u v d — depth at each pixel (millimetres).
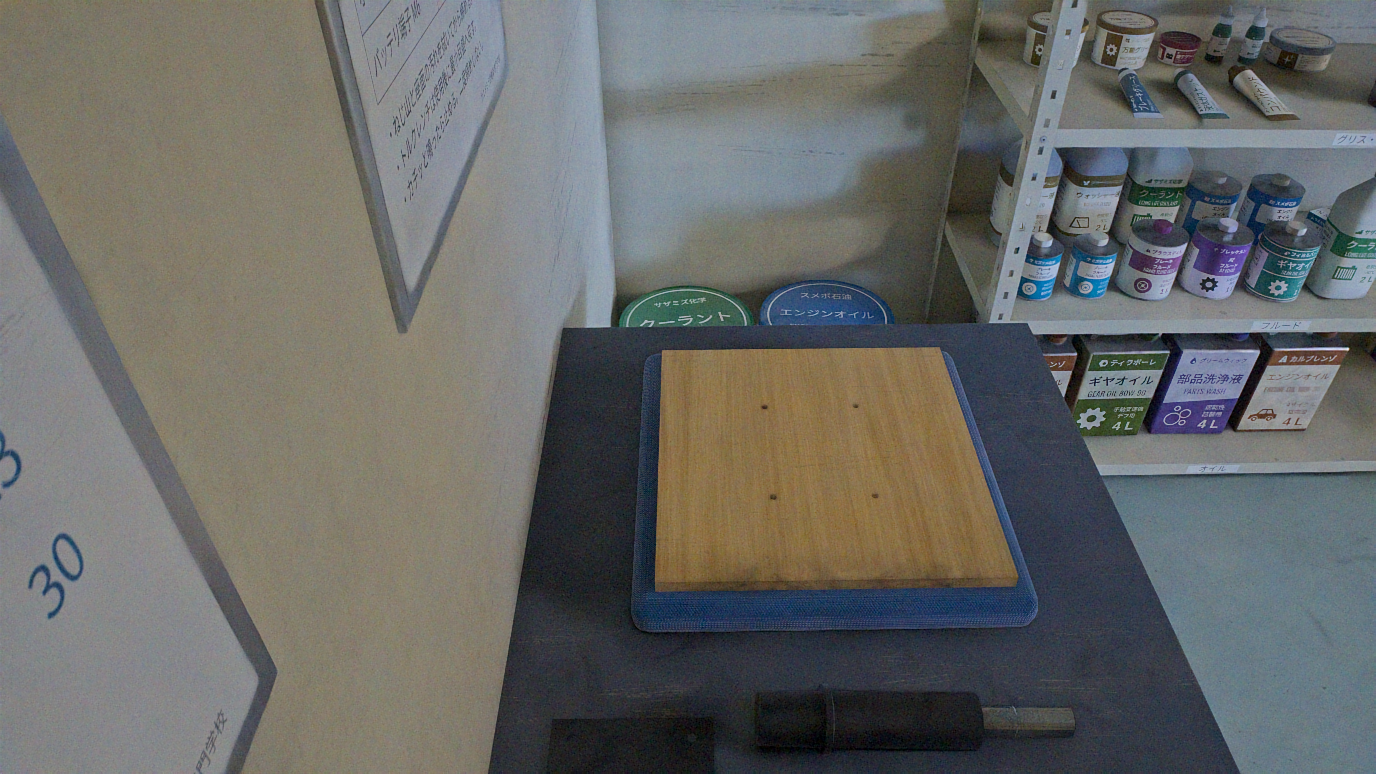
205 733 340
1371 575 1997
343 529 498
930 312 2367
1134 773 824
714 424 1099
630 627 952
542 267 1176
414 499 626
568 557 1024
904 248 2246
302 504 446
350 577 507
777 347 1314
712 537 965
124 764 290
